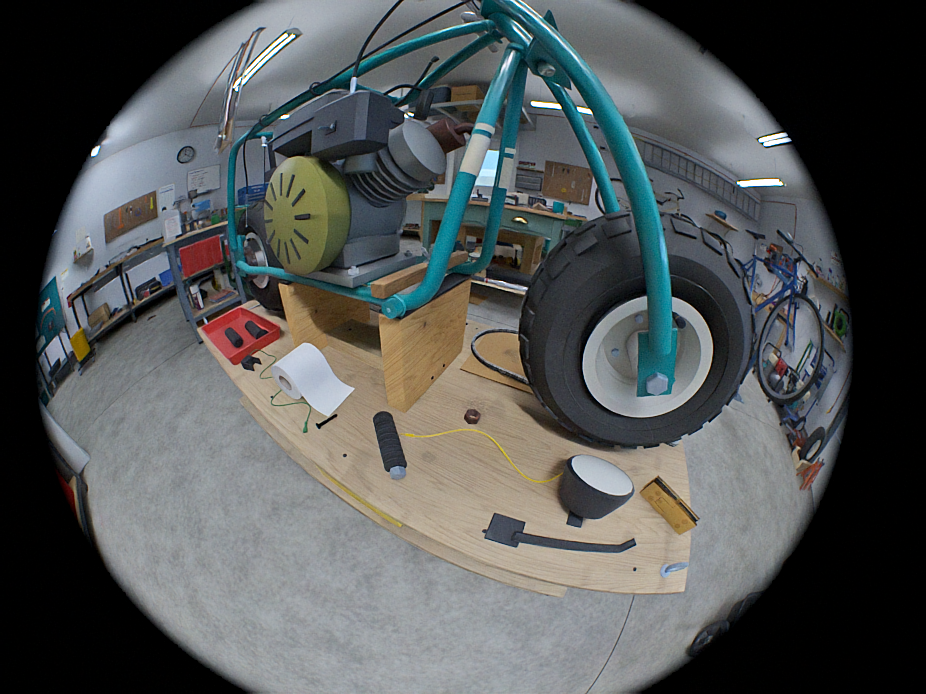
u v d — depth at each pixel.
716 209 1.737
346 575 0.431
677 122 1.052
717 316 0.158
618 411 0.278
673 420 0.235
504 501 0.286
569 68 0.083
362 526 0.572
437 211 1.500
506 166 0.280
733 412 0.911
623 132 0.101
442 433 0.380
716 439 0.765
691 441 0.795
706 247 0.138
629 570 0.167
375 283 0.281
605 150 2.313
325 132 0.169
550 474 0.320
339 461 0.320
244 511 0.506
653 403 0.252
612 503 0.202
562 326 0.260
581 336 0.270
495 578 0.387
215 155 1.823
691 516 0.180
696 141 1.152
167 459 0.523
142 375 0.843
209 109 0.947
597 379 0.277
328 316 0.533
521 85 0.177
